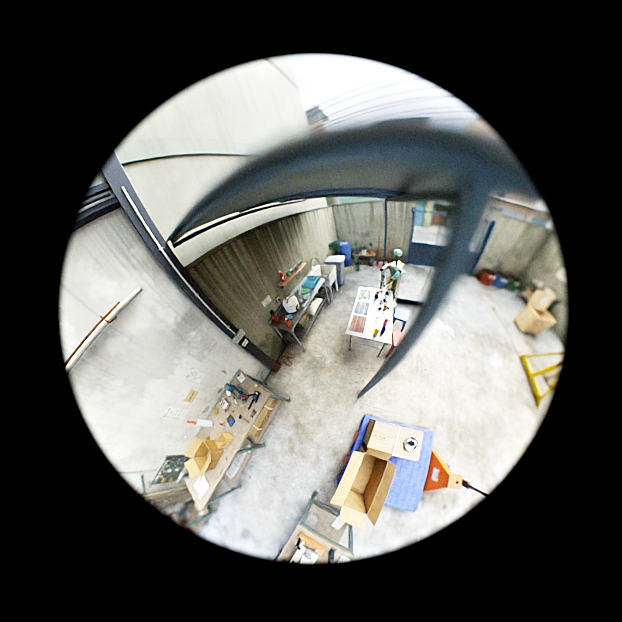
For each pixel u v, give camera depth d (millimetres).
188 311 968
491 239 1556
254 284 1750
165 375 721
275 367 2254
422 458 663
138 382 468
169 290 764
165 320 754
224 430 980
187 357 964
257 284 1801
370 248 4281
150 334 623
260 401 1255
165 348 751
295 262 2543
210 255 1080
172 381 779
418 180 221
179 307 875
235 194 215
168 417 645
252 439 1253
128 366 414
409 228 3022
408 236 3223
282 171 153
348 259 4397
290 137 80
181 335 909
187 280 831
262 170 158
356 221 3753
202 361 1131
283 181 338
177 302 851
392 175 244
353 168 237
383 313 1849
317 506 520
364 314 1934
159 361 684
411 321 315
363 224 3724
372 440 844
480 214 68
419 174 174
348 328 1830
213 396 1229
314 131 71
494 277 1803
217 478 526
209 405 1155
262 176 168
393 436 805
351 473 640
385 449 735
